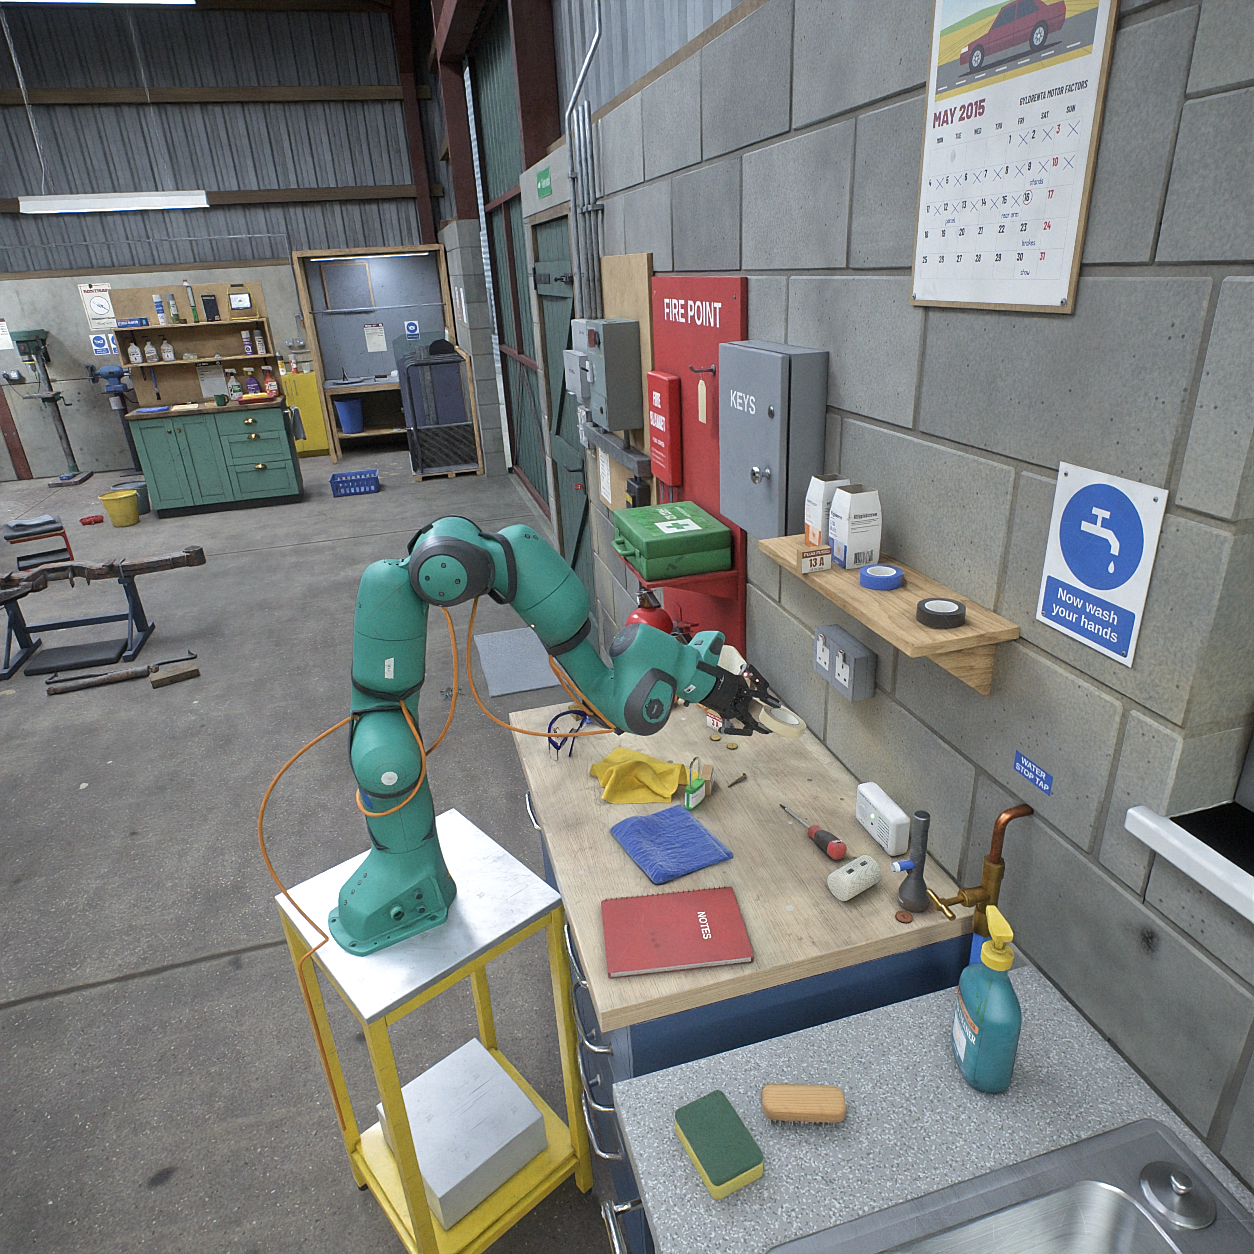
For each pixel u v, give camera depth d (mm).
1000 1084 989
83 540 6812
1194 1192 875
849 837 1447
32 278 8634
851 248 1341
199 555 4797
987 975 970
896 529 1344
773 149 1543
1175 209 796
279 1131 1983
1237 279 750
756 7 1775
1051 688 1057
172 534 6835
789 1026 1252
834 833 1460
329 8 8452
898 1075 1027
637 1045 1181
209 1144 1962
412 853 1409
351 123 8941
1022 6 927
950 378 1156
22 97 8081
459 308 8144
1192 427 813
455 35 6043
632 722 1351
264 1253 1736
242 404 7143
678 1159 946
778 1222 879
